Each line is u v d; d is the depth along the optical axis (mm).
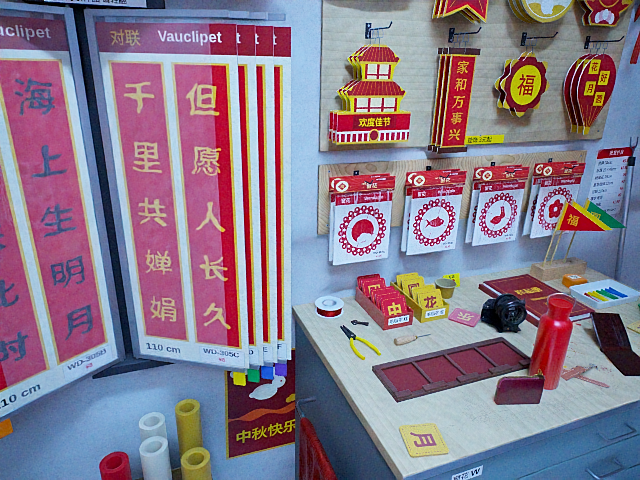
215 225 1133
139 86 1046
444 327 1404
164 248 1184
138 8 1032
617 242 2006
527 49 1485
